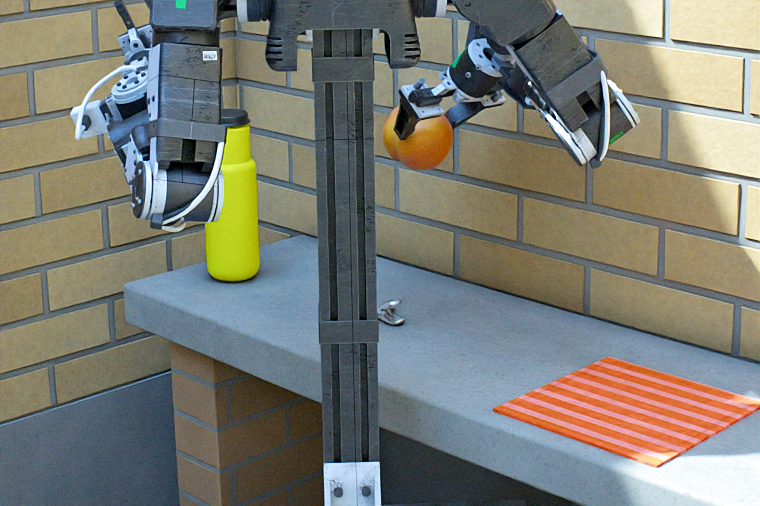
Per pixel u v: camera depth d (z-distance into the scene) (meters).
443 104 2.086
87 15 2.207
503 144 2.015
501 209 2.033
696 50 1.772
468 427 1.646
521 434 1.591
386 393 1.738
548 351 1.824
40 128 2.173
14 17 2.125
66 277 2.232
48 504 2.250
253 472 2.125
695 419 1.596
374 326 1.583
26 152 2.161
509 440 1.603
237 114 2.083
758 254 1.739
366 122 1.545
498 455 1.618
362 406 1.610
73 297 2.244
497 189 2.038
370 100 1.541
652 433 1.566
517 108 1.991
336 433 1.615
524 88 1.689
